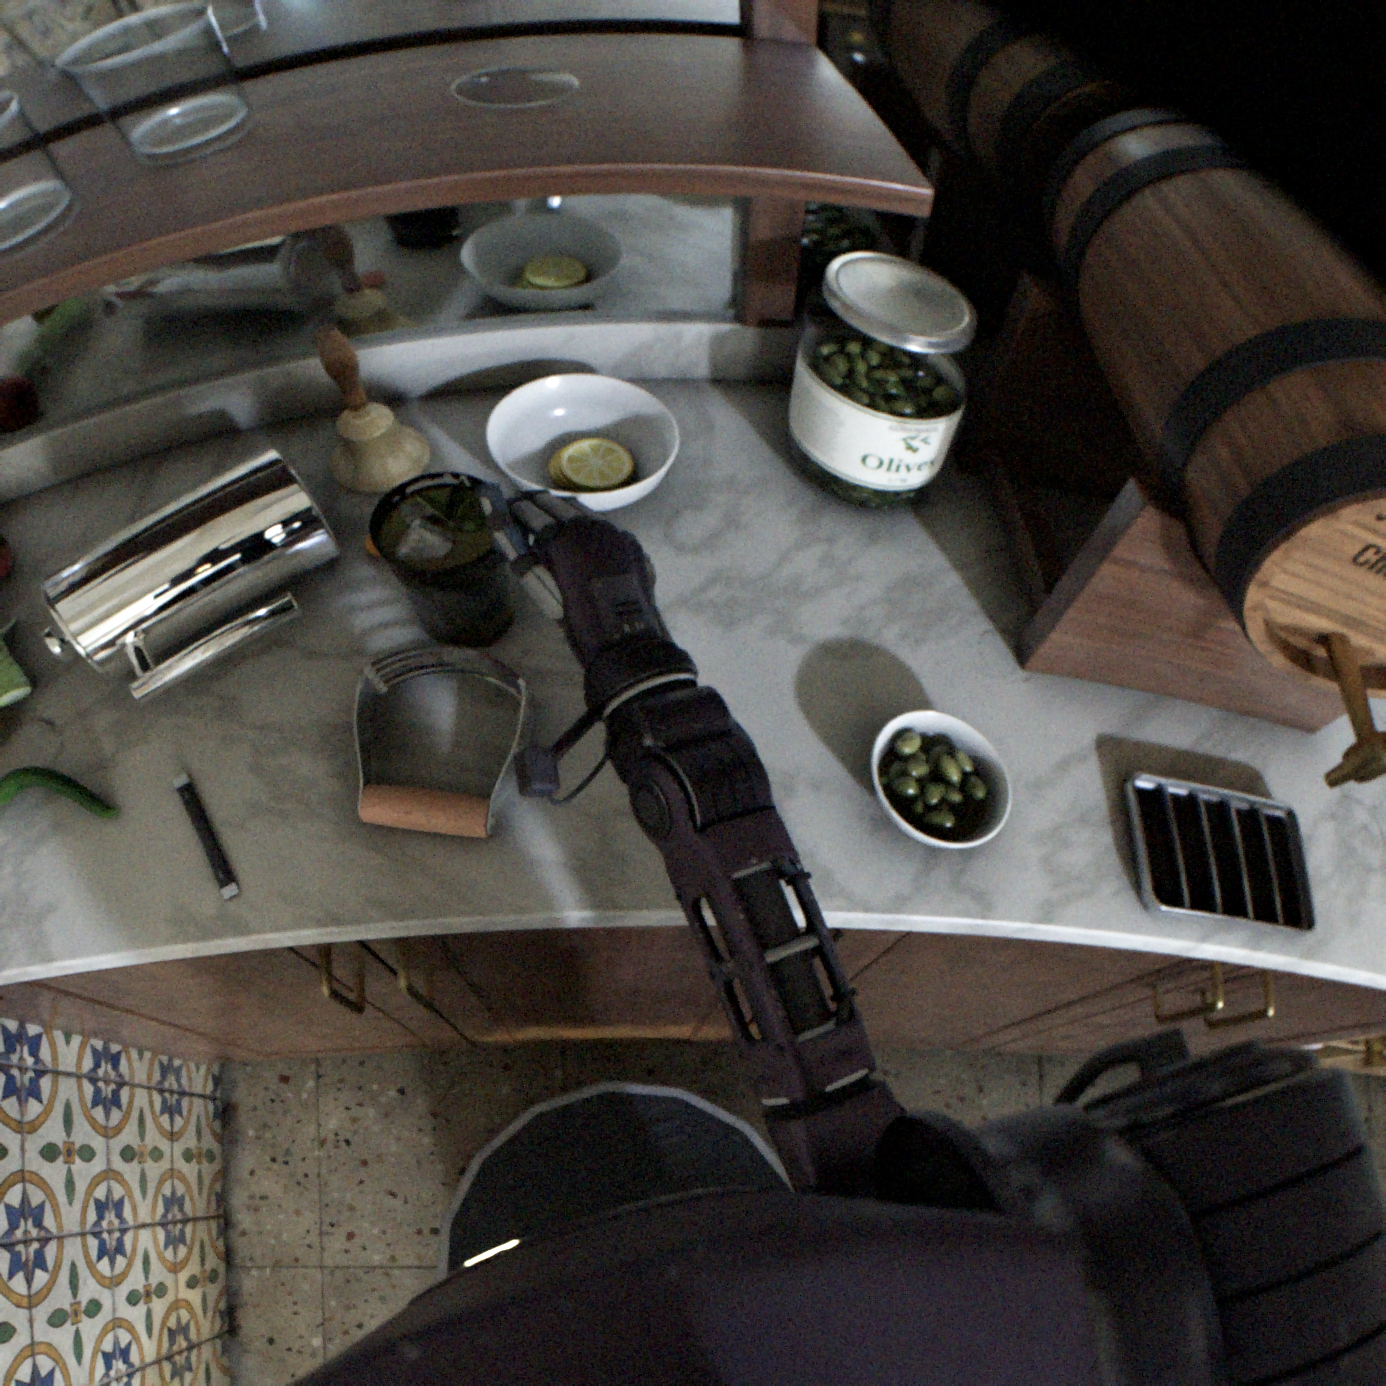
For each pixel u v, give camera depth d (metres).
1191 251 0.127
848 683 0.526
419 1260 1.566
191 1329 1.510
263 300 0.451
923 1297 0.133
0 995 0.861
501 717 0.591
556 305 0.450
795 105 0.167
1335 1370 0.127
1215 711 0.443
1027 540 0.428
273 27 0.187
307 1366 1.633
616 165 0.203
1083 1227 0.148
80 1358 1.180
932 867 0.531
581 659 0.443
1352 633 0.247
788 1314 0.138
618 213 0.343
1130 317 0.197
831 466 0.461
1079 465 0.404
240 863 0.648
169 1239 1.431
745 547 0.528
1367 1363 0.124
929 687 0.511
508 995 0.984
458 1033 1.249
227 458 0.611
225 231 0.255
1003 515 0.447
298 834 0.636
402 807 0.588
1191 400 0.197
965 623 0.494
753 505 0.520
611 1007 1.047
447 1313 0.161
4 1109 1.012
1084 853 0.498
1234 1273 0.141
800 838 0.552
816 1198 0.214
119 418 0.569
